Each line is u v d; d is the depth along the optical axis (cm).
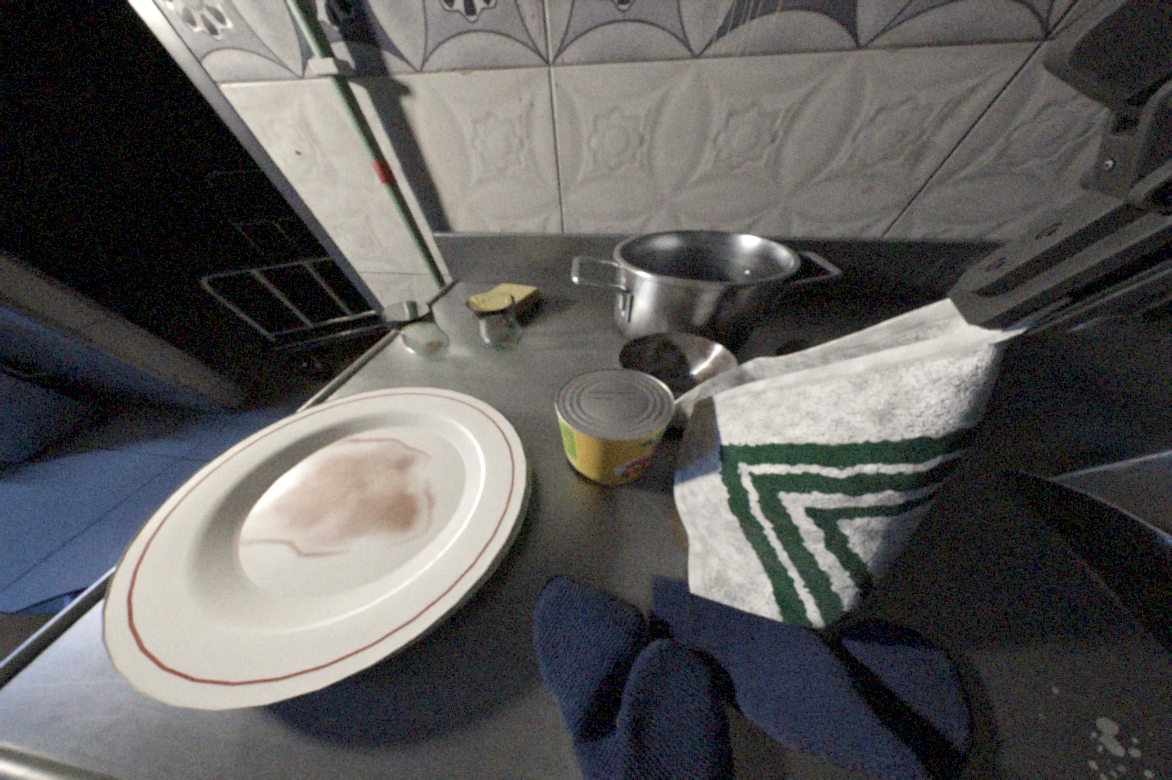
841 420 13.4
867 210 40.6
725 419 19.2
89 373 125.5
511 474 22.6
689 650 16.5
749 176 39.2
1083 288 8.3
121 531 104.8
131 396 142.8
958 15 27.1
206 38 34.9
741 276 42.5
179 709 16.4
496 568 19.3
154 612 16.8
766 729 14.4
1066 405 51.0
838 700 14.4
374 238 54.1
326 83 36.8
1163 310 43.0
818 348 19.3
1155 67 5.9
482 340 41.9
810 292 49.1
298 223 315.9
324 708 16.2
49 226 319.1
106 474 122.1
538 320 45.5
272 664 15.1
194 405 141.9
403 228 51.7
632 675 15.3
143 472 122.3
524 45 32.1
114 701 16.6
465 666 17.3
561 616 17.3
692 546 21.1
